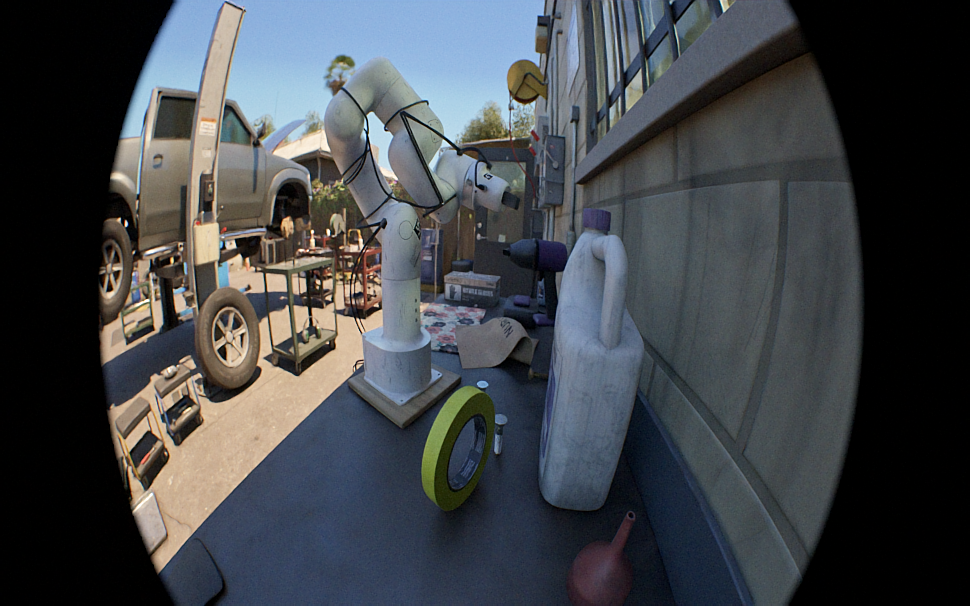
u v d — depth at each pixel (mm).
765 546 61
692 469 197
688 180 246
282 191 3372
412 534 242
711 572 103
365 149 433
